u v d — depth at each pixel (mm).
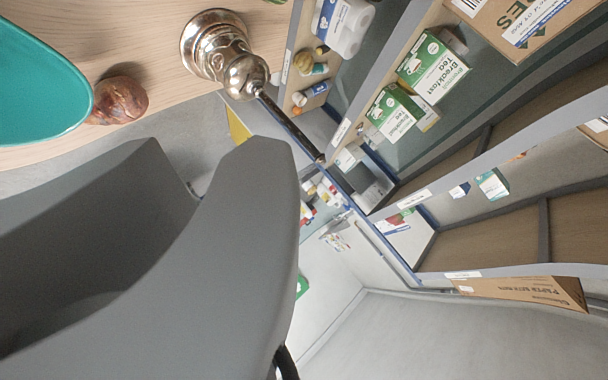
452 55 397
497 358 789
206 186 2090
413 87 516
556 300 445
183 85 255
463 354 945
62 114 127
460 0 318
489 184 480
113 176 51
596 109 238
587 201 456
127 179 57
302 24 616
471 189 850
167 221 80
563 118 264
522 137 331
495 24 300
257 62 207
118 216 55
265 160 61
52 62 113
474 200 864
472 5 309
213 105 1281
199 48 201
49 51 95
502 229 687
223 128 1551
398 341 1459
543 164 554
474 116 680
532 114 407
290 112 1077
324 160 205
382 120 661
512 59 313
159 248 77
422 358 1142
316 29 632
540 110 384
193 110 1191
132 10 145
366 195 1185
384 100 607
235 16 216
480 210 862
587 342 647
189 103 1125
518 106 525
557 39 401
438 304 1492
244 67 200
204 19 192
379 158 1186
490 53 518
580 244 392
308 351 2105
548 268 398
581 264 343
